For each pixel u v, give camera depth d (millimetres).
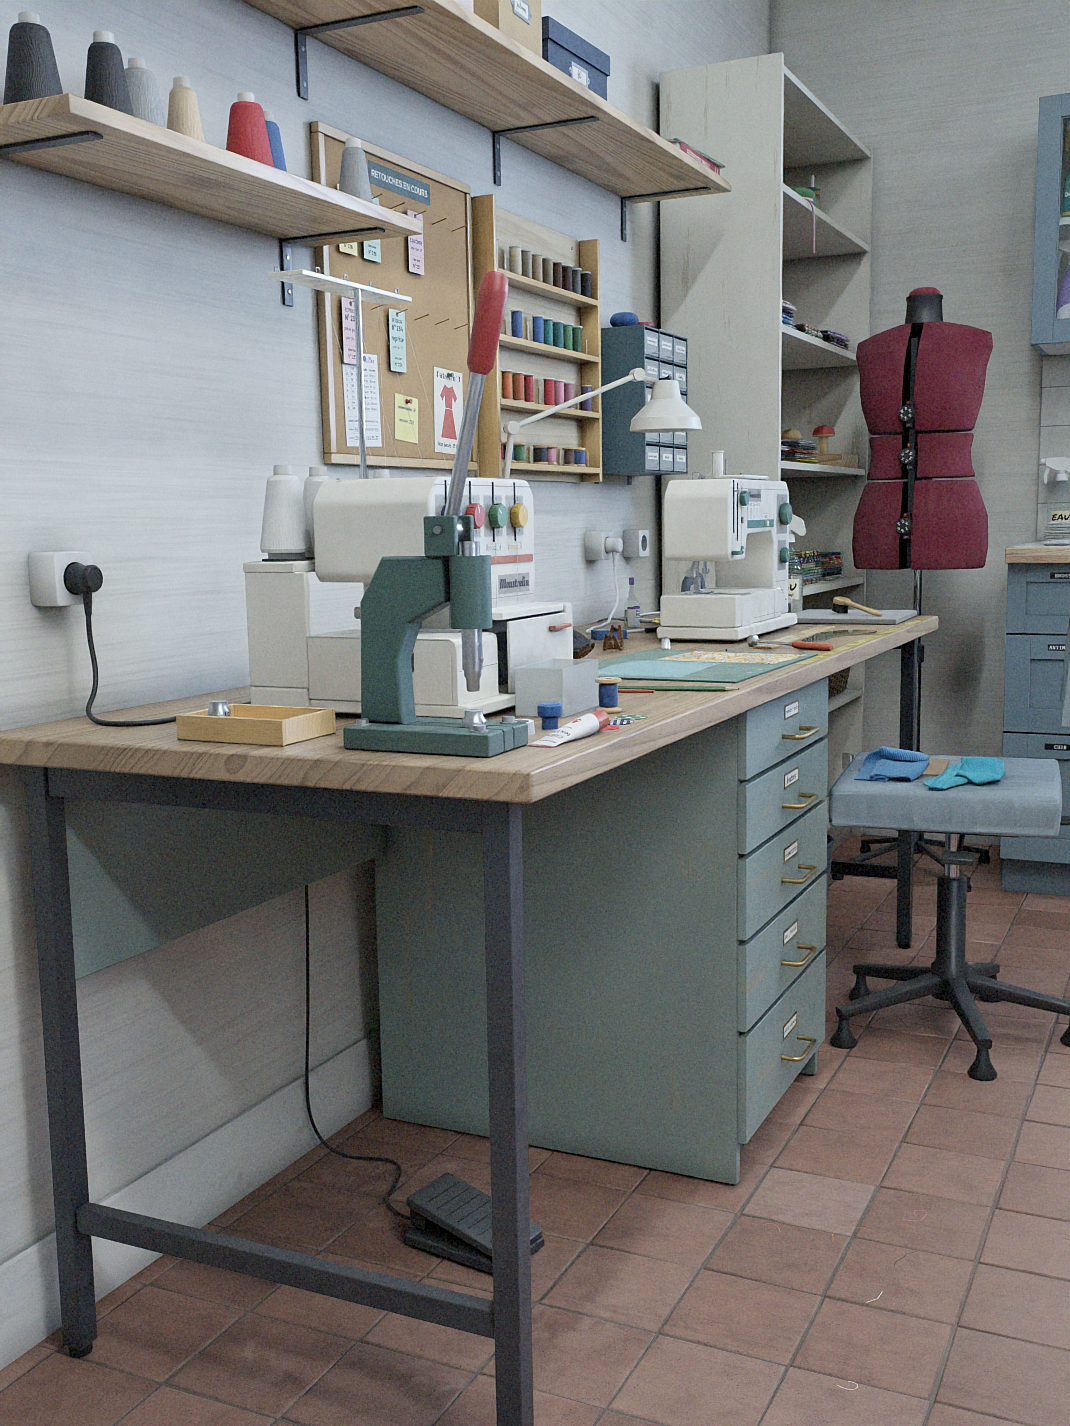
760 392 3404
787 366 4192
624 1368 1679
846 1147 2249
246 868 1971
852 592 4304
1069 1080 2499
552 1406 1609
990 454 4137
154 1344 1748
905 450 3727
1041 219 3714
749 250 3370
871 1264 1900
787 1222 2018
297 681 1712
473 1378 1669
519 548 1837
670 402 2704
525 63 2311
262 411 2100
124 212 1824
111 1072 1871
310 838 2109
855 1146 2252
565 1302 1823
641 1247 1953
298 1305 1827
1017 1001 2678
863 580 4283
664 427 2680
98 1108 1852
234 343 2035
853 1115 2367
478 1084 2291
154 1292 1865
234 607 2060
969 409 3684
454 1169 2198
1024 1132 2296
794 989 2317
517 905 1391
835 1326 1759
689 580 3223
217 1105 2076
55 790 1618
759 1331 1750
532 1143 2262
